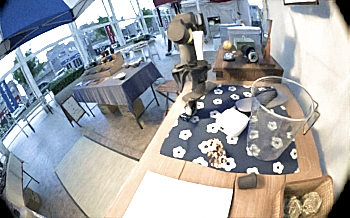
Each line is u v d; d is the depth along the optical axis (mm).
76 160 1342
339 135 131
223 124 381
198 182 277
